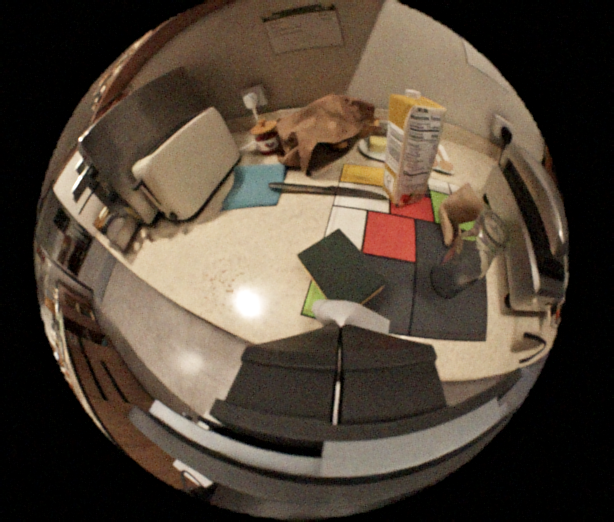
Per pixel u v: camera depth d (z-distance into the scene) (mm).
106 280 1767
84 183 211
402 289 237
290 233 323
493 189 220
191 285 312
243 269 306
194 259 341
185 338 1156
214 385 953
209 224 380
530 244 116
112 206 492
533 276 101
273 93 476
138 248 418
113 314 1421
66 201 367
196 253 347
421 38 144
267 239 326
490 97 167
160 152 257
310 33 248
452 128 354
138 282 1554
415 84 304
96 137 164
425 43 154
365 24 177
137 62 178
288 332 243
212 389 939
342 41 256
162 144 269
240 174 412
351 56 299
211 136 354
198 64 352
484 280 203
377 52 259
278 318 255
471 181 306
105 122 168
